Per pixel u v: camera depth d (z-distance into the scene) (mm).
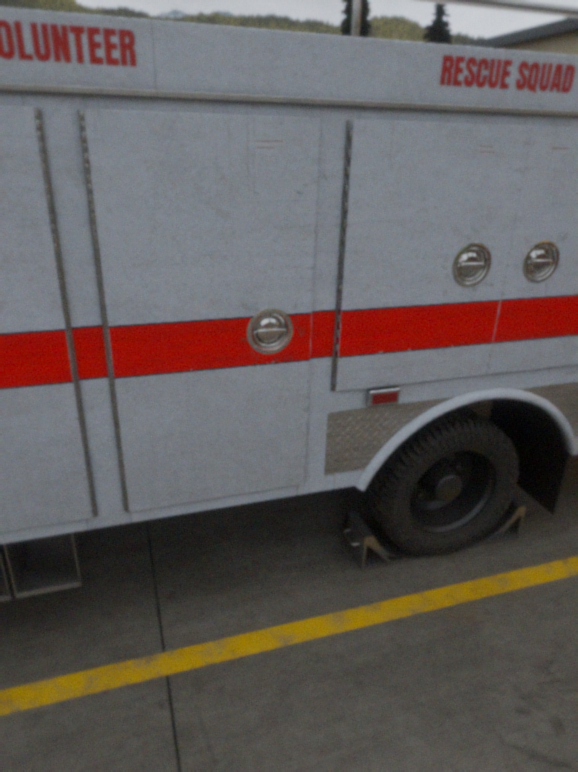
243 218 1623
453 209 1815
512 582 2464
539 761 1749
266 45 1475
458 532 2596
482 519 2601
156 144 1477
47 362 1617
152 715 1859
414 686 1981
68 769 1695
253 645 2125
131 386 1724
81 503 1832
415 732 1826
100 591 2360
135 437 1796
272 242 1677
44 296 1544
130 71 1406
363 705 1910
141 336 1670
